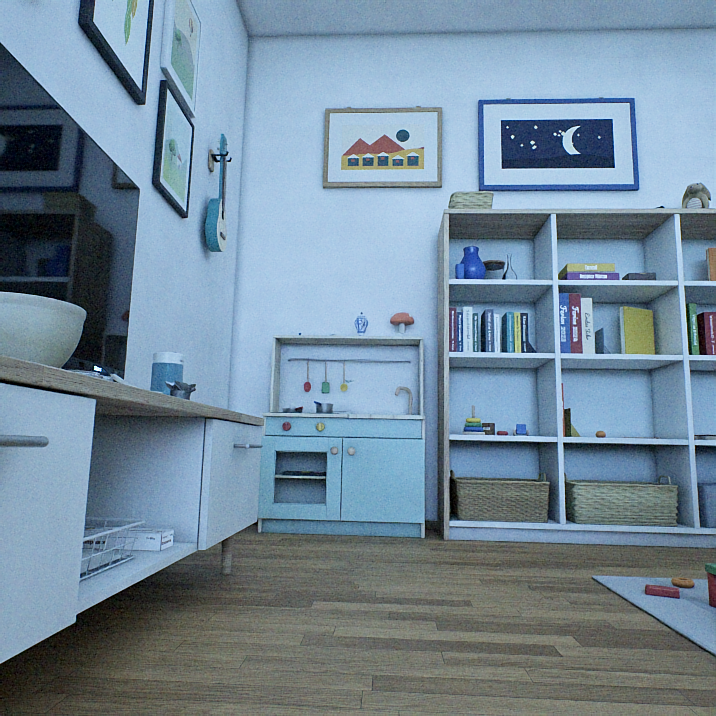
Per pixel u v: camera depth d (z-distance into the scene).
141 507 1.323
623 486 2.466
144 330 1.924
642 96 3.079
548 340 2.670
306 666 1.013
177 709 0.837
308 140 3.147
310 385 2.888
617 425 2.814
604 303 2.909
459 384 2.887
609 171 3.004
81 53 1.512
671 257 2.646
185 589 1.530
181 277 2.258
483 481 2.499
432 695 0.905
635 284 2.588
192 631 1.188
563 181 3.009
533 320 2.915
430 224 3.035
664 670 1.033
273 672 0.983
